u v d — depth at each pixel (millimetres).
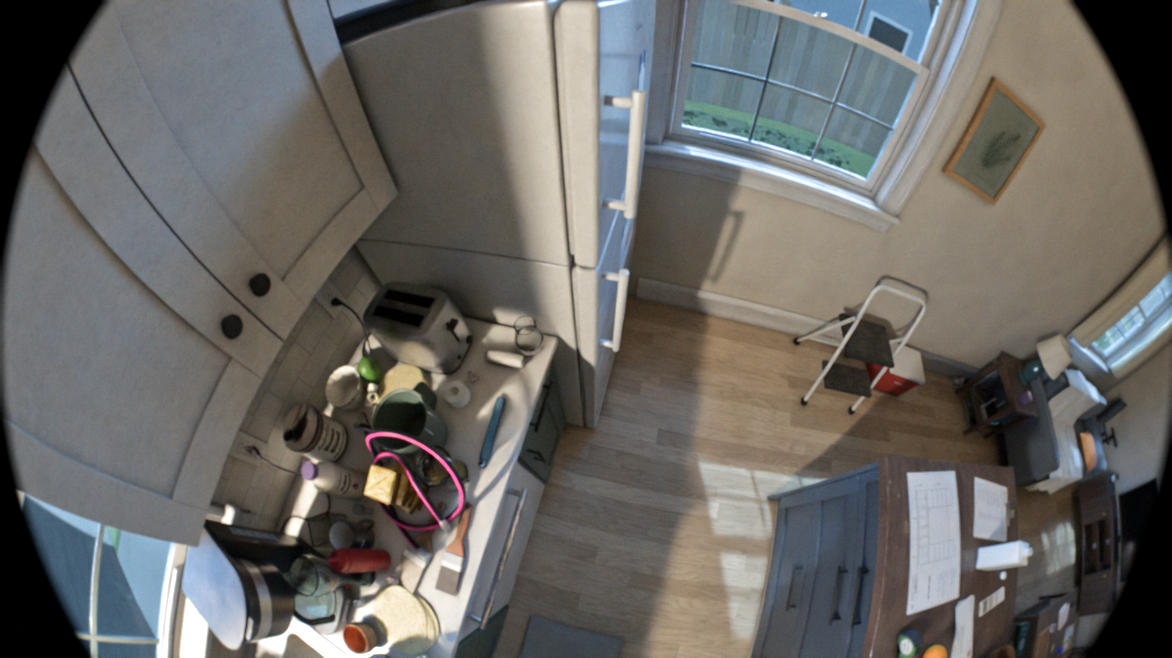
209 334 268
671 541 1402
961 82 489
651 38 725
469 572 617
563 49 332
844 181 1152
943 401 1658
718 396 1797
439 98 416
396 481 596
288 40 233
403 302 851
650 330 2037
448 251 750
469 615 692
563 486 1562
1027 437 1033
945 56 487
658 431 1704
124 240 122
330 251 467
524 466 1115
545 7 283
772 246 1522
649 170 1387
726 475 1561
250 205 296
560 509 1501
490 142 477
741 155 1237
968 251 999
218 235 255
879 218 1132
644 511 1488
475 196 586
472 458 763
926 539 552
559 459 1636
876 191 1109
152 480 168
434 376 881
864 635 506
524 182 536
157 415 190
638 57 596
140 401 165
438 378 878
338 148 417
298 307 424
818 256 1464
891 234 1176
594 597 1270
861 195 1141
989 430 1464
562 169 510
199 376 259
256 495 558
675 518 1462
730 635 1120
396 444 718
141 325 165
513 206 589
